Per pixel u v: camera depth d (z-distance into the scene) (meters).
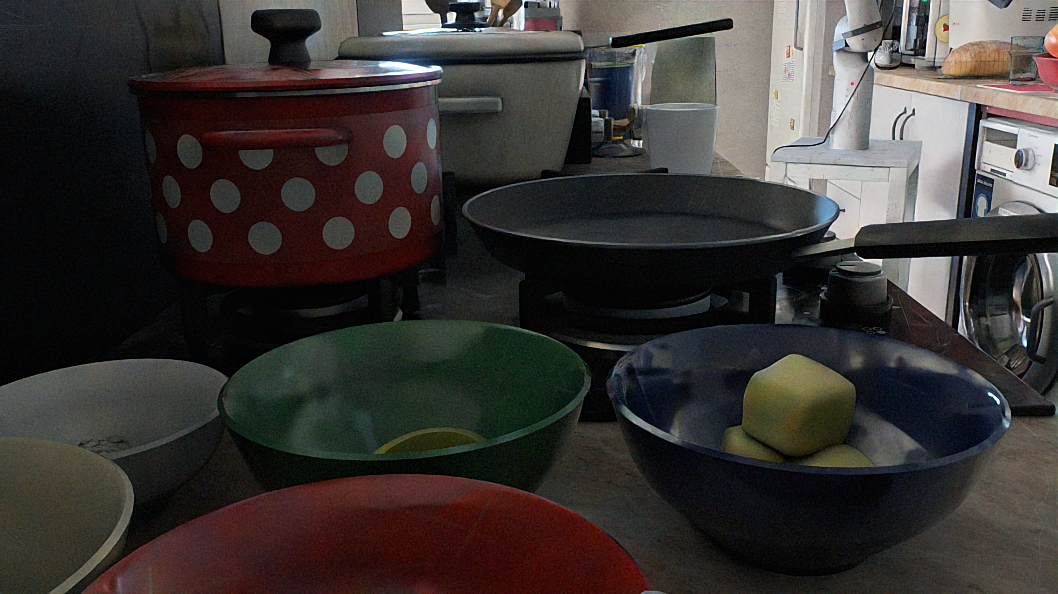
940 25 3.105
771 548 0.306
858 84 2.294
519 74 0.999
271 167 0.493
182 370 0.419
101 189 0.574
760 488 0.286
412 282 0.655
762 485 0.285
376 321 0.547
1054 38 2.164
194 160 0.499
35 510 0.305
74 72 0.543
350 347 0.412
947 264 2.609
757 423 0.349
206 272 0.517
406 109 0.525
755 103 4.473
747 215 0.648
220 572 0.257
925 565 0.334
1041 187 2.105
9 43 0.478
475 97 0.989
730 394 0.402
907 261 2.555
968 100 2.421
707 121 1.044
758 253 0.490
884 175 2.198
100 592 0.227
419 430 0.383
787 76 4.050
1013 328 2.369
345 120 0.498
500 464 0.306
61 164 0.527
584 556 0.247
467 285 0.680
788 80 4.034
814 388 0.332
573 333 0.561
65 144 0.532
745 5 4.346
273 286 0.513
